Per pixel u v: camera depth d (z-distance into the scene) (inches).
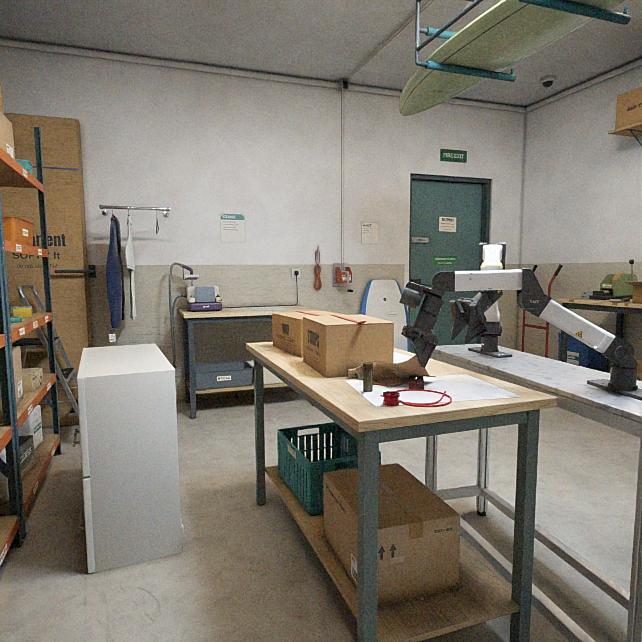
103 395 71.48
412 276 199.57
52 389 119.83
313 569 73.91
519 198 208.81
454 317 60.18
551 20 89.27
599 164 173.72
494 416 51.52
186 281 165.80
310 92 173.72
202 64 160.66
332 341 62.03
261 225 172.55
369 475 46.89
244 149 167.95
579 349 170.65
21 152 132.27
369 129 182.65
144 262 160.71
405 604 55.75
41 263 136.54
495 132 201.44
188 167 162.38
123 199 156.70
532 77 173.33
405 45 147.94
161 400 74.91
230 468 111.73
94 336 157.82
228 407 161.36
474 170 199.86
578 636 52.88
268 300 176.09
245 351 175.11
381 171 185.99
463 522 76.78
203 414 153.69
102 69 151.03
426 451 86.40
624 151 164.64
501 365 67.55
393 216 189.58
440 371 65.91
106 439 72.24
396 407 48.88
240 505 94.14
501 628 61.57
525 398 51.98
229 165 166.79
